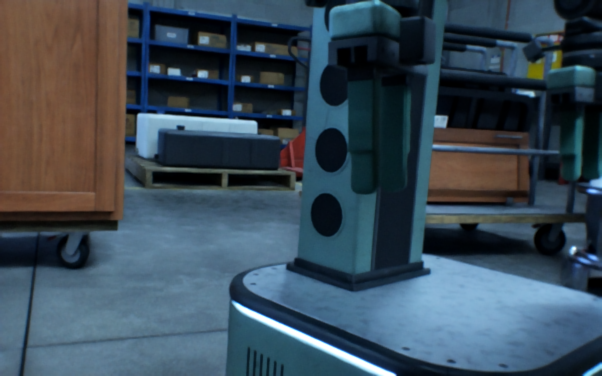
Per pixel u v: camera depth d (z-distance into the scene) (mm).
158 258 1903
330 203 781
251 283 752
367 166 492
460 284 821
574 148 820
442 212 2090
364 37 466
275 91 9401
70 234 1696
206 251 2042
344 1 749
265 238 2330
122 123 1637
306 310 661
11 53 1498
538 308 733
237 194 3621
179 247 2078
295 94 9540
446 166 2274
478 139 2325
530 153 2194
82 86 1572
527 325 664
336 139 768
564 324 677
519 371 535
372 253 778
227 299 1520
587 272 1753
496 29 2292
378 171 494
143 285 1599
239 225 2576
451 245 2443
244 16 9039
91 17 1556
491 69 7821
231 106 8496
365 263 772
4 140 1520
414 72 527
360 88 488
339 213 770
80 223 1656
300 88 8866
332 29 481
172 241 2168
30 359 1096
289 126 9522
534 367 546
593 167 855
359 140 491
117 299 1468
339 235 772
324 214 790
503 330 642
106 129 1604
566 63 833
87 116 1587
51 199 1577
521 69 7415
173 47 8539
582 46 813
